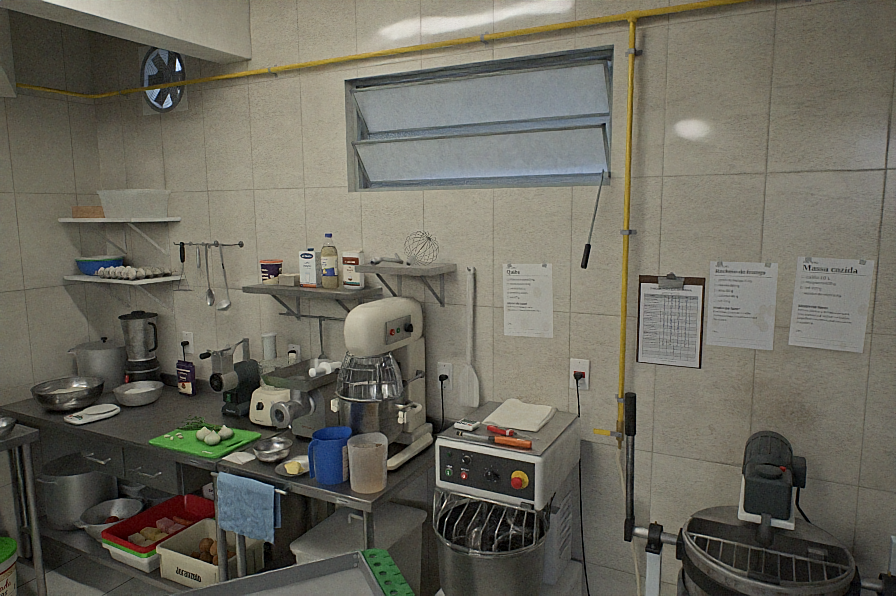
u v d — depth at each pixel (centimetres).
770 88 200.8
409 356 255.2
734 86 205.6
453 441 213.4
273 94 296.9
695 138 213.1
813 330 203.7
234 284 325.2
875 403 198.4
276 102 296.6
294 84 290.3
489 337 259.6
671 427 229.3
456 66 253.6
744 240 210.0
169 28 259.1
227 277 326.9
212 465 246.2
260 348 322.3
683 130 214.5
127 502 330.7
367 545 218.0
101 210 334.2
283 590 187.6
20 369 331.8
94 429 284.0
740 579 159.2
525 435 215.6
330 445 221.3
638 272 227.7
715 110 209.1
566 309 242.4
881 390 197.2
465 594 201.4
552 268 242.9
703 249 216.4
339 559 196.5
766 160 204.0
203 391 342.0
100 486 329.3
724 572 162.2
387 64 265.7
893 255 191.2
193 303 341.8
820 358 204.0
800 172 199.9
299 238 300.7
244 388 301.9
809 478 210.0
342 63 276.3
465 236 258.8
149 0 250.3
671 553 235.3
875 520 202.5
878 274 193.6
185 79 322.6
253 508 228.8
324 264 275.8
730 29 204.0
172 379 352.9
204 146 322.6
